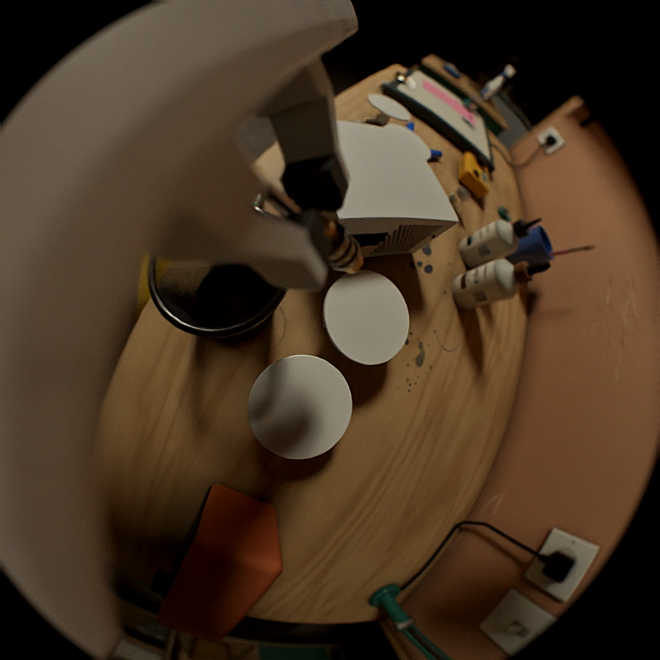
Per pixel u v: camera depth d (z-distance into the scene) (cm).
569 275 23.2
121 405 18.5
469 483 26.5
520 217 37.0
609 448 9.2
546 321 27.8
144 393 19.2
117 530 16.4
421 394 25.1
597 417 12.9
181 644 54.6
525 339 31.8
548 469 17.7
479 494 27.2
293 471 21.5
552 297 27.2
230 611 9.9
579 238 20.4
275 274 5.8
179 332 20.3
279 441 16.9
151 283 11.0
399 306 19.8
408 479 24.2
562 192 23.7
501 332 29.7
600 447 10.7
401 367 24.7
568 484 13.2
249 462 20.8
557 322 25.1
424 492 24.6
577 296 21.0
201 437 20.0
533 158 32.8
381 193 15.7
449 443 25.8
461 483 26.1
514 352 30.4
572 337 21.1
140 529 17.2
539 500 16.4
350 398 18.2
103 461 17.3
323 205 6.6
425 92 30.6
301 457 17.1
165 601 9.2
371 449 23.4
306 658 60.5
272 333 22.1
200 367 20.5
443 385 25.9
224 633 9.4
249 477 20.6
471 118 34.5
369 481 23.1
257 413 16.7
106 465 17.3
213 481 19.8
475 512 25.6
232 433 20.7
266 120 105.0
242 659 57.4
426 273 26.6
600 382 13.9
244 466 20.6
